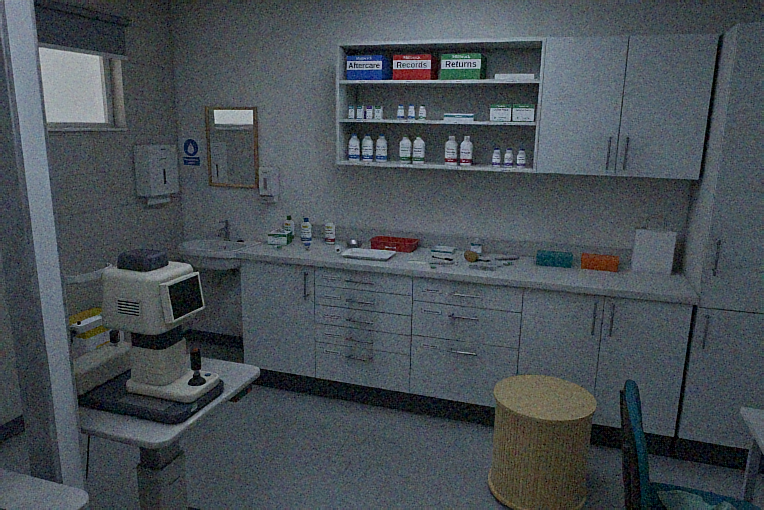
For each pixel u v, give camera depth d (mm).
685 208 3219
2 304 2981
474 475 2832
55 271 1554
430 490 2709
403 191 3713
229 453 2978
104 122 3629
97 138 3472
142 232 3906
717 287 2721
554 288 2940
